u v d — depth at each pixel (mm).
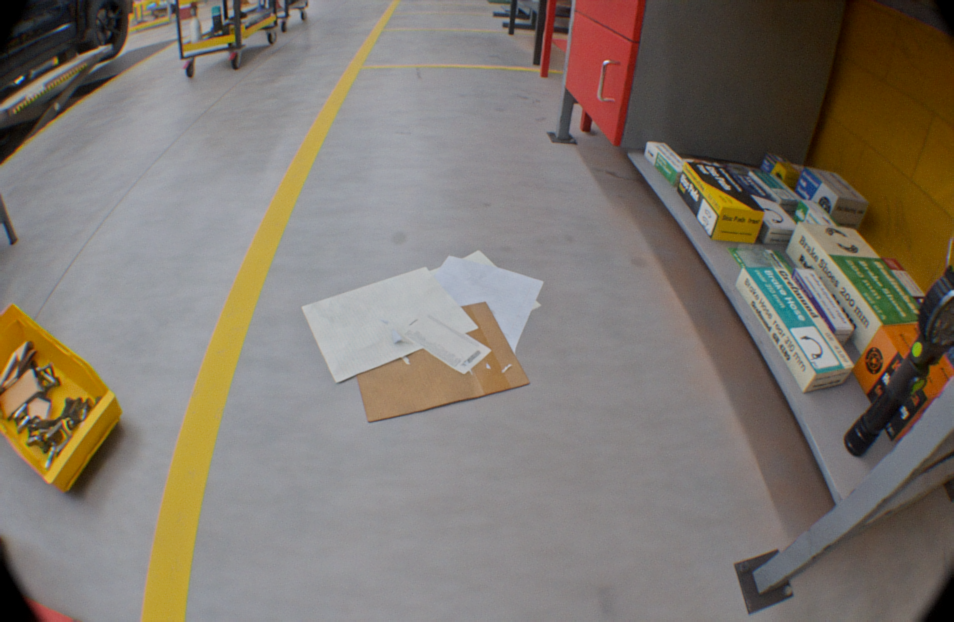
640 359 891
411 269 1048
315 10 4423
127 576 476
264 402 756
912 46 704
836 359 583
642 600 546
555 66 2546
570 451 734
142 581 479
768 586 512
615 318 973
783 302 676
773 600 518
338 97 1923
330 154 1471
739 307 724
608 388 834
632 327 956
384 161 1441
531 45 2986
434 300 974
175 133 1661
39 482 536
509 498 668
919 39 670
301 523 606
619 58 1051
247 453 679
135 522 546
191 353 817
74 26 2315
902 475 322
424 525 626
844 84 1014
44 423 589
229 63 2582
